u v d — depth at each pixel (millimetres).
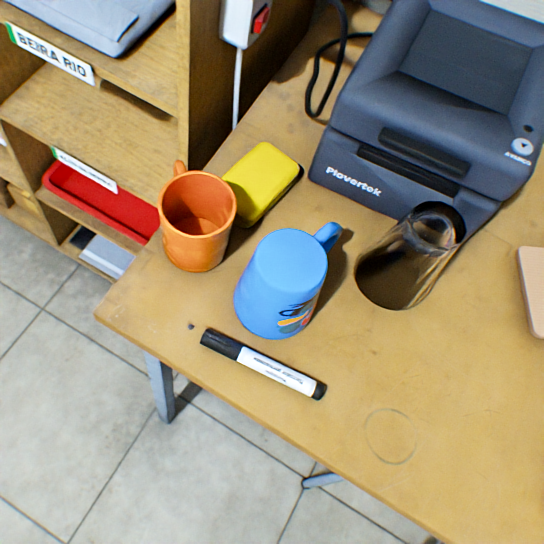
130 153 864
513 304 589
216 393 533
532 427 531
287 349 549
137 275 574
